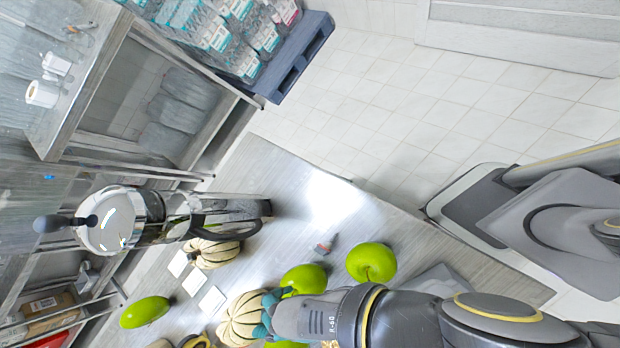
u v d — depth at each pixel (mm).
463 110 985
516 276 227
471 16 830
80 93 774
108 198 171
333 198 321
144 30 792
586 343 69
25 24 865
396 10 1001
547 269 393
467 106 982
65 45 880
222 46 1056
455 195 741
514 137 897
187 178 1500
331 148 1232
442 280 210
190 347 337
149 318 377
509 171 664
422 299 115
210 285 398
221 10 963
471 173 769
